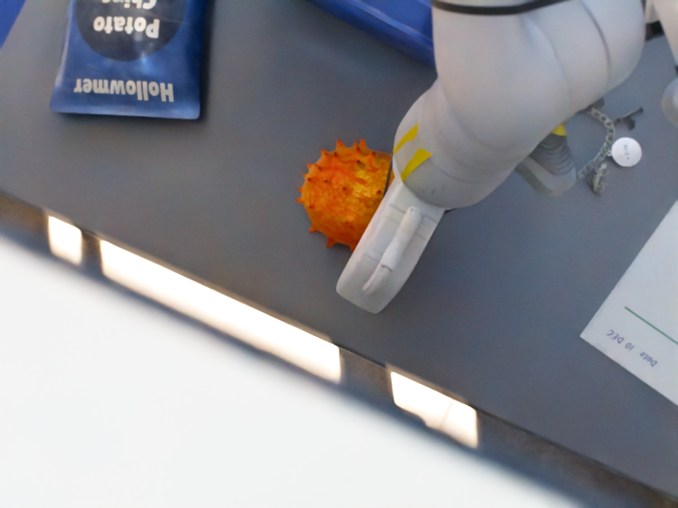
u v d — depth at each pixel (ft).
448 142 2.053
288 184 3.019
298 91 3.064
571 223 2.923
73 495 0.364
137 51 2.988
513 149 2.021
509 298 2.904
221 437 0.363
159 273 5.493
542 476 0.354
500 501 0.351
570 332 2.872
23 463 0.368
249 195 3.024
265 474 0.359
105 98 3.031
